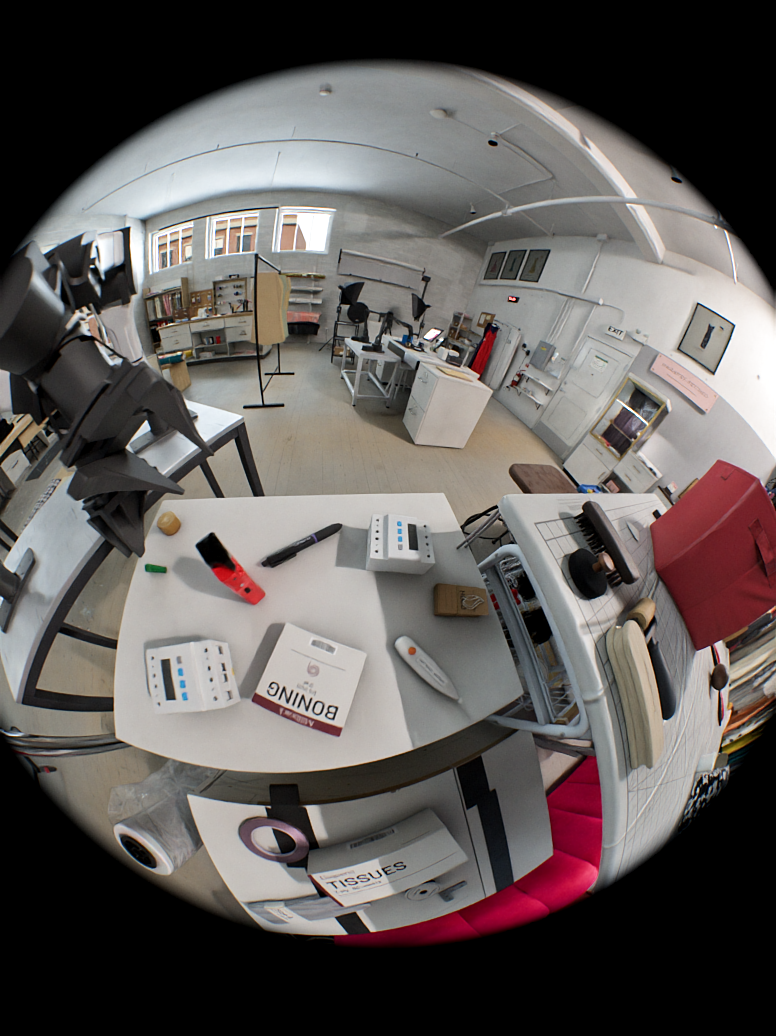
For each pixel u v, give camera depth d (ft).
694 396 2.369
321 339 15.947
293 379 8.745
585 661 0.374
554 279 6.637
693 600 0.415
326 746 0.460
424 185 4.356
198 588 0.711
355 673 0.610
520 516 0.710
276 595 0.800
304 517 1.088
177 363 5.771
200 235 5.271
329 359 12.097
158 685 0.335
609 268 3.326
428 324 16.339
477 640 0.825
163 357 5.298
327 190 5.388
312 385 8.513
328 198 6.098
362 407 7.747
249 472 1.898
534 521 0.710
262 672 0.588
